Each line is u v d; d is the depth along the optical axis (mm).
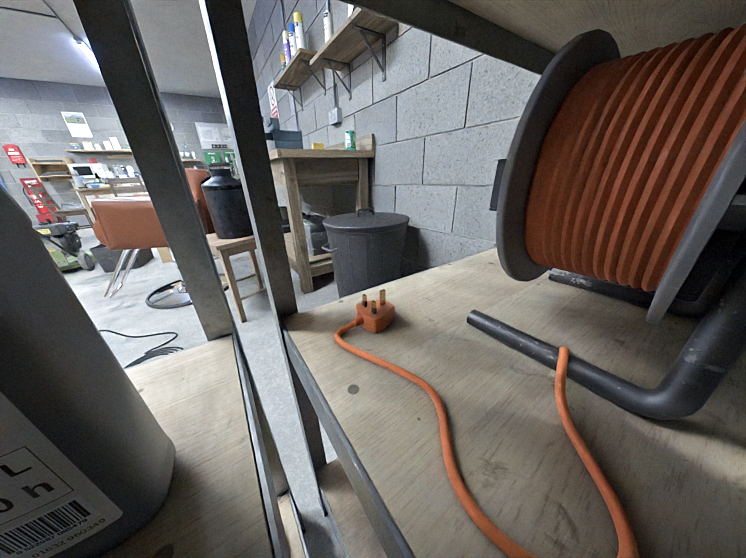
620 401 189
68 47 3132
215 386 231
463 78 916
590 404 198
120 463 119
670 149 152
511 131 826
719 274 255
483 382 223
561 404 184
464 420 190
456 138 1006
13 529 97
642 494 141
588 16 353
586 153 187
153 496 135
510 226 240
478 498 144
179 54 3482
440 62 977
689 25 381
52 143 4330
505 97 815
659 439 169
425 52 1021
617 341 267
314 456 500
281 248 310
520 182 221
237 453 173
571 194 201
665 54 173
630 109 170
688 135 148
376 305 319
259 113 248
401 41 1109
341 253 1146
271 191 280
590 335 279
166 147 219
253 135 252
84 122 4448
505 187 218
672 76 157
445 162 1082
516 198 227
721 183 124
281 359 1028
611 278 227
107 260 2110
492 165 910
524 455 164
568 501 140
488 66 833
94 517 114
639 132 164
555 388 195
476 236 1047
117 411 120
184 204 240
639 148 164
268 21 2375
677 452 161
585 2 323
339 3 1406
